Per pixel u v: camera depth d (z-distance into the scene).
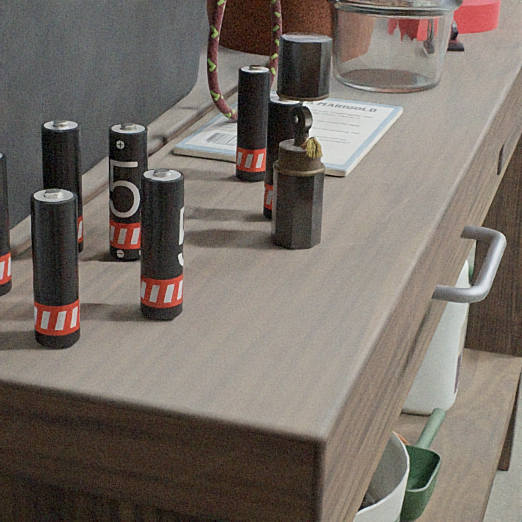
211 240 0.484
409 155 0.595
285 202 0.473
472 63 0.774
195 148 0.578
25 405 0.376
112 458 0.374
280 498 0.362
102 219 0.501
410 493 1.438
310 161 0.467
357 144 0.594
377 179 0.560
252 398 0.370
